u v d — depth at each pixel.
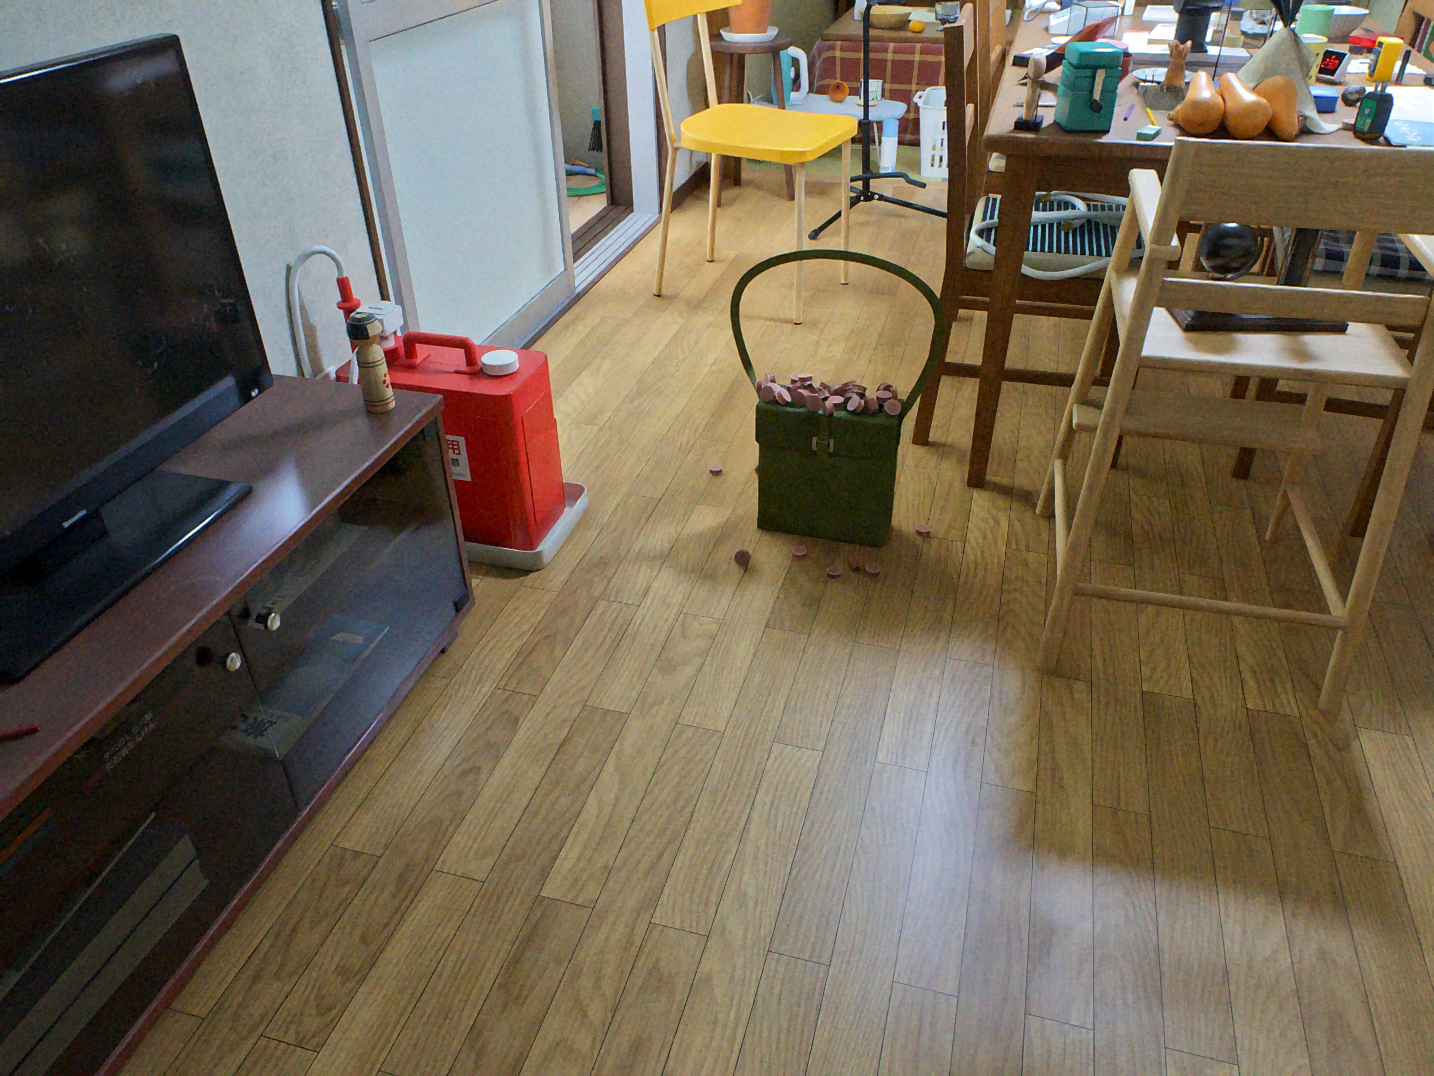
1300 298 1.366
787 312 2.939
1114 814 1.454
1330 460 2.232
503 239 2.620
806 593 1.876
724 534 2.034
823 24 5.709
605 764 1.544
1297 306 1.372
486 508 1.928
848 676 1.694
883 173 3.524
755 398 2.507
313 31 1.774
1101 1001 1.226
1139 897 1.342
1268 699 1.637
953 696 1.652
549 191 2.832
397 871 1.391
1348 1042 1.181
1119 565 1.933
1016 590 1.875
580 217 3.667
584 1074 1.163
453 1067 1.171
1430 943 1.282
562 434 2.374
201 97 1.559
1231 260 1.474
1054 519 2.061
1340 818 1.442
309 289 1.863
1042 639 1.684
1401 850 1.397
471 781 1.520
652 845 1.421
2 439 1.073
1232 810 1.456
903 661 1.722
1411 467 2.204
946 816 1.455
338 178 1.896
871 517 1.950
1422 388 1.363
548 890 1.363
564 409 2.474
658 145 3.559
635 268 3.243
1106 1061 1.167
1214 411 1.860
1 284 1.047
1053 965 1.265
